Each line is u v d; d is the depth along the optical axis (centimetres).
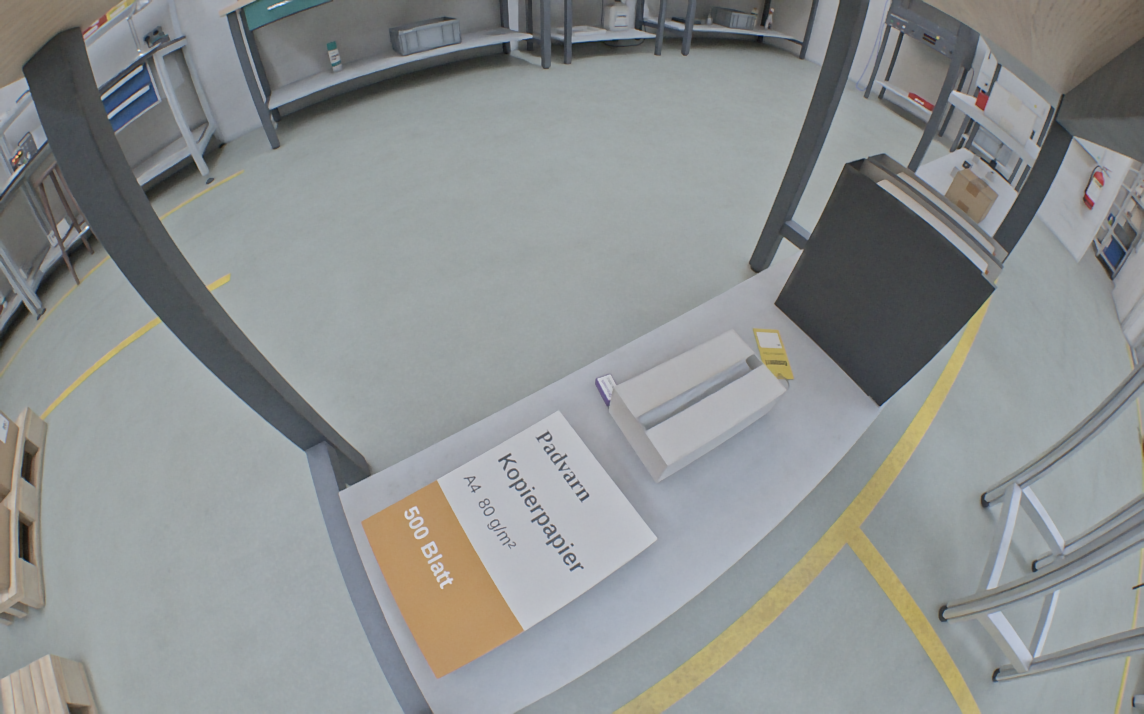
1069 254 160.8
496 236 118.7
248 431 79.3
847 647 53.0
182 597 54.1
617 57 254.8
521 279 107.4
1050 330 102.5
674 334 68.1
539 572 41.5
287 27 168.7
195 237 129.8
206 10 122.5
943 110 77.2
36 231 107.7
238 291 107.6
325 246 118.7
